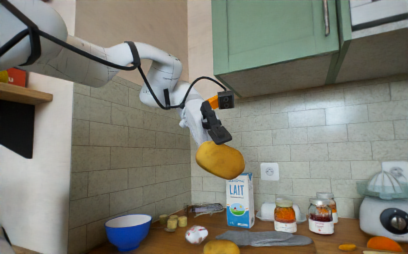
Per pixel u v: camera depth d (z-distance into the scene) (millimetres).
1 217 701
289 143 939
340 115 863
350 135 843
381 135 801
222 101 531
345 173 841
